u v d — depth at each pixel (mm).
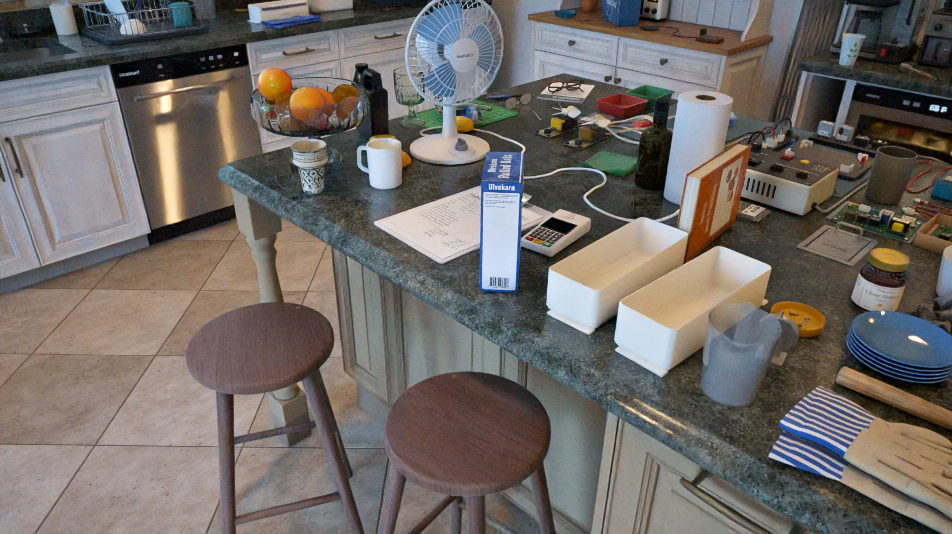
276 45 3275
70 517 1894
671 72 3428
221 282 2986
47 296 2874
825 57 2821
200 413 2262
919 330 1055
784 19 3390
